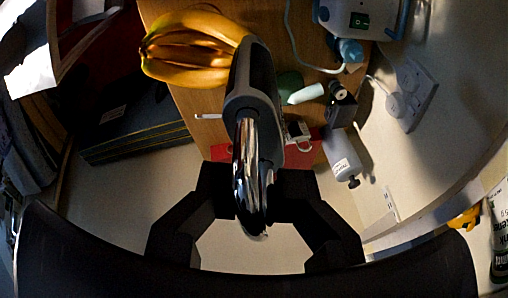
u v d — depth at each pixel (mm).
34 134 542
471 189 58
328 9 249
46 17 129
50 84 282
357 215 674
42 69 228
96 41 817
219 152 549
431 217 101
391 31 238
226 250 646
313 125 589
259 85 71
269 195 84
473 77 133
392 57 350
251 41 91
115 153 849
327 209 65
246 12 295
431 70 241
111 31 821
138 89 969
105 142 761
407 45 285
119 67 1052
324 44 373
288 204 70
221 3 271
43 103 609
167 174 850
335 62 396
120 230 683
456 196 74
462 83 167
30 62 175
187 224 57
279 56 384
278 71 405
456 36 138
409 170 375
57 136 779
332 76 450
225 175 73
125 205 760
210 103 446
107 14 625
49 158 698
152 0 227
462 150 195
